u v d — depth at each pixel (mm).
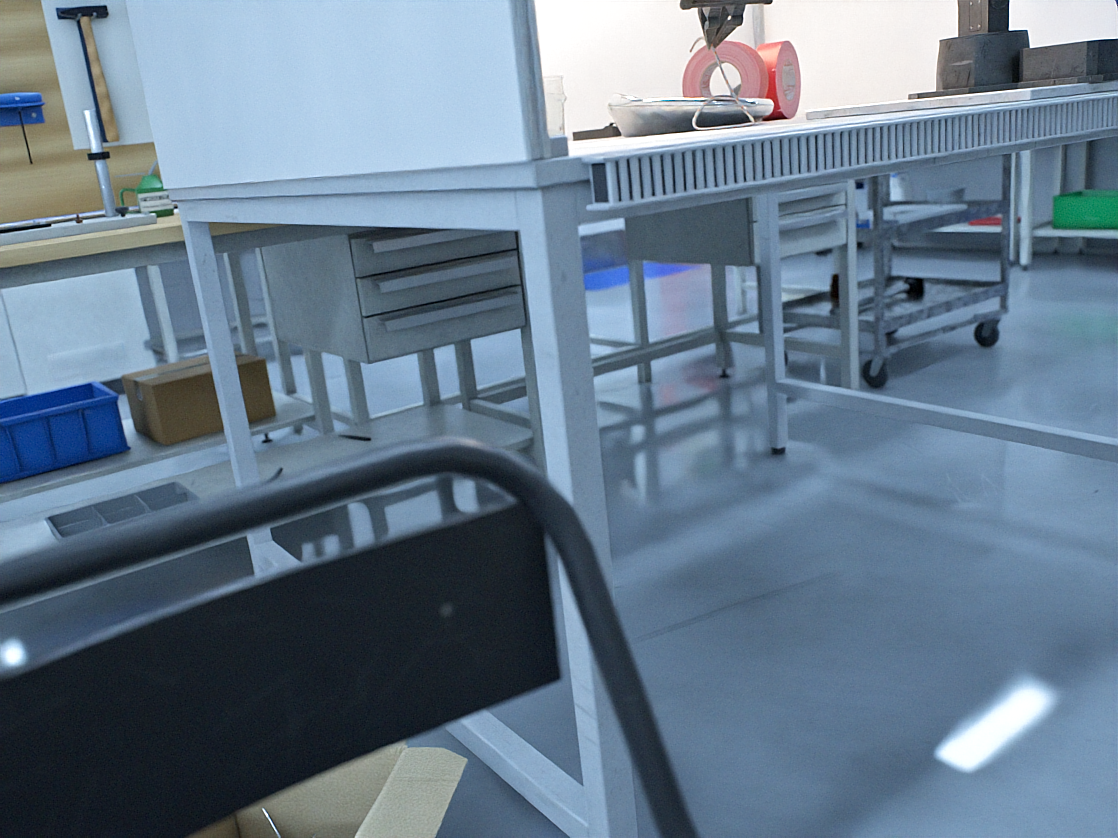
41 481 2620
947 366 3527
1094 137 1332
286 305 2532
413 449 525
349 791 1236
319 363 2946
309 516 2729
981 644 1739
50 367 4335
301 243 2347
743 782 1449
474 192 930
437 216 1001
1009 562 2027
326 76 1098
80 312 4373
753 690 1679
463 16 841
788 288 4564
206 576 2398
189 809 491
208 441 2832
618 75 2319
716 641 1849
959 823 1317
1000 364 3479
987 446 2698
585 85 2271
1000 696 1584
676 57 2407
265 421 2984
